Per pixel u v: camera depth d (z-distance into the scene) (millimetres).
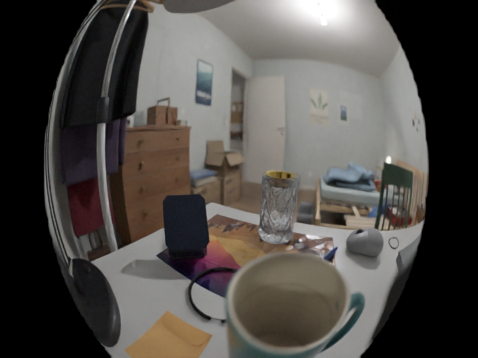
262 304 118
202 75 2373
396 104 1424
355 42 1636
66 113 208
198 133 2466
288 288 117
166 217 232
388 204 1265
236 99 4319
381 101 2353
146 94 1547
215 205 485
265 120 3759
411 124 768
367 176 1672
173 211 238
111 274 159
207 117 2620
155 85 1640
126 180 1032
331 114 3226
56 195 195
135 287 163
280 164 3694
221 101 2926
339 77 2963
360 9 677
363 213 1624
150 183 1259
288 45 2842
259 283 113
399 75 834
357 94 2776
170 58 1755
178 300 169
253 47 3195
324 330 70
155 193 1314
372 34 969
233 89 4325
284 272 116
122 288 147
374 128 2631
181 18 1722
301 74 3439
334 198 1884
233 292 85
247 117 4021
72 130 287
